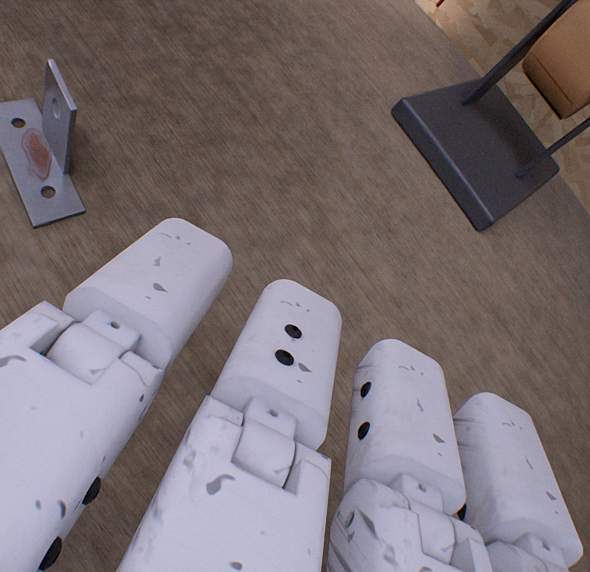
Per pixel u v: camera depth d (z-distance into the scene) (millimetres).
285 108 290
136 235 212
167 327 53
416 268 283
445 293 286
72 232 199
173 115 249
